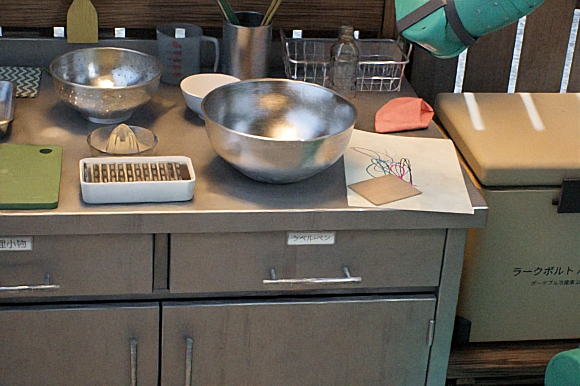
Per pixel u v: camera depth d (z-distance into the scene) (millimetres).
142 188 1887
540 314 2389
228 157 1944
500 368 2351
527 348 2413
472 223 1984
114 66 2274
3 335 1971
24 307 1964
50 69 2140
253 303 2024
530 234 2296
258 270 1993
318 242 1985
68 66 2231
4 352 1986
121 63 2271
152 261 1953
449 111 2432
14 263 1913
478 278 2325
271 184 1996
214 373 2075
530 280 2346
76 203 1886
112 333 2004
